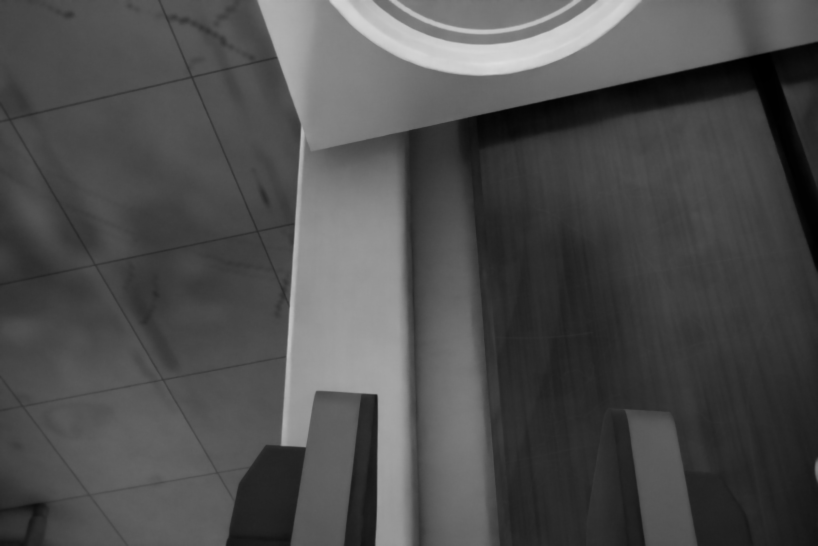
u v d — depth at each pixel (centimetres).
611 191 46.1
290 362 45.3
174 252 186.0
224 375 209.3
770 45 47.4
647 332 41.3
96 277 189.6
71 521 243.2
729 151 45.9
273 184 176.0
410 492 40.3
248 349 204.1
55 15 153.0
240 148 170.6
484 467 42.2
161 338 201.3
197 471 231.2
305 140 53.5
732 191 44.6
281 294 194.0
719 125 47.0
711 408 38.7
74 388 210.6
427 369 45.6
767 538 35.4
